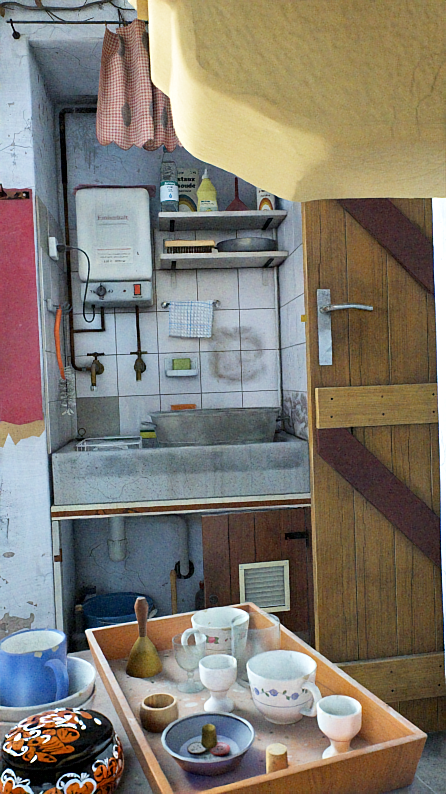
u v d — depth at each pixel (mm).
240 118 664
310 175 735
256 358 2586
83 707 771
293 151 687
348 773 646
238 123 677
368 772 656
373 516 1836
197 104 673
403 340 1835
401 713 1867
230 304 2571
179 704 854
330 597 1822
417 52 638
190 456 2110
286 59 629
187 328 2509
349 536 1826
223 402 2582
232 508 2125
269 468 2132
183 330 2503
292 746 748
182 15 621
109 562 2577
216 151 773
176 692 887
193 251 2553
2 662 777
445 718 1890
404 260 1808
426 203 1835
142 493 2102
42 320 2055
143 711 794
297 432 2328
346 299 1804
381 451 1834
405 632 1862
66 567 2346
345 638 1833
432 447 1859
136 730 705
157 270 2545
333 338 1801
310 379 1794
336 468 1793
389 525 1844
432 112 640
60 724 674
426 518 1841
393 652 1858
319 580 1815
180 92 691
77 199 2308
